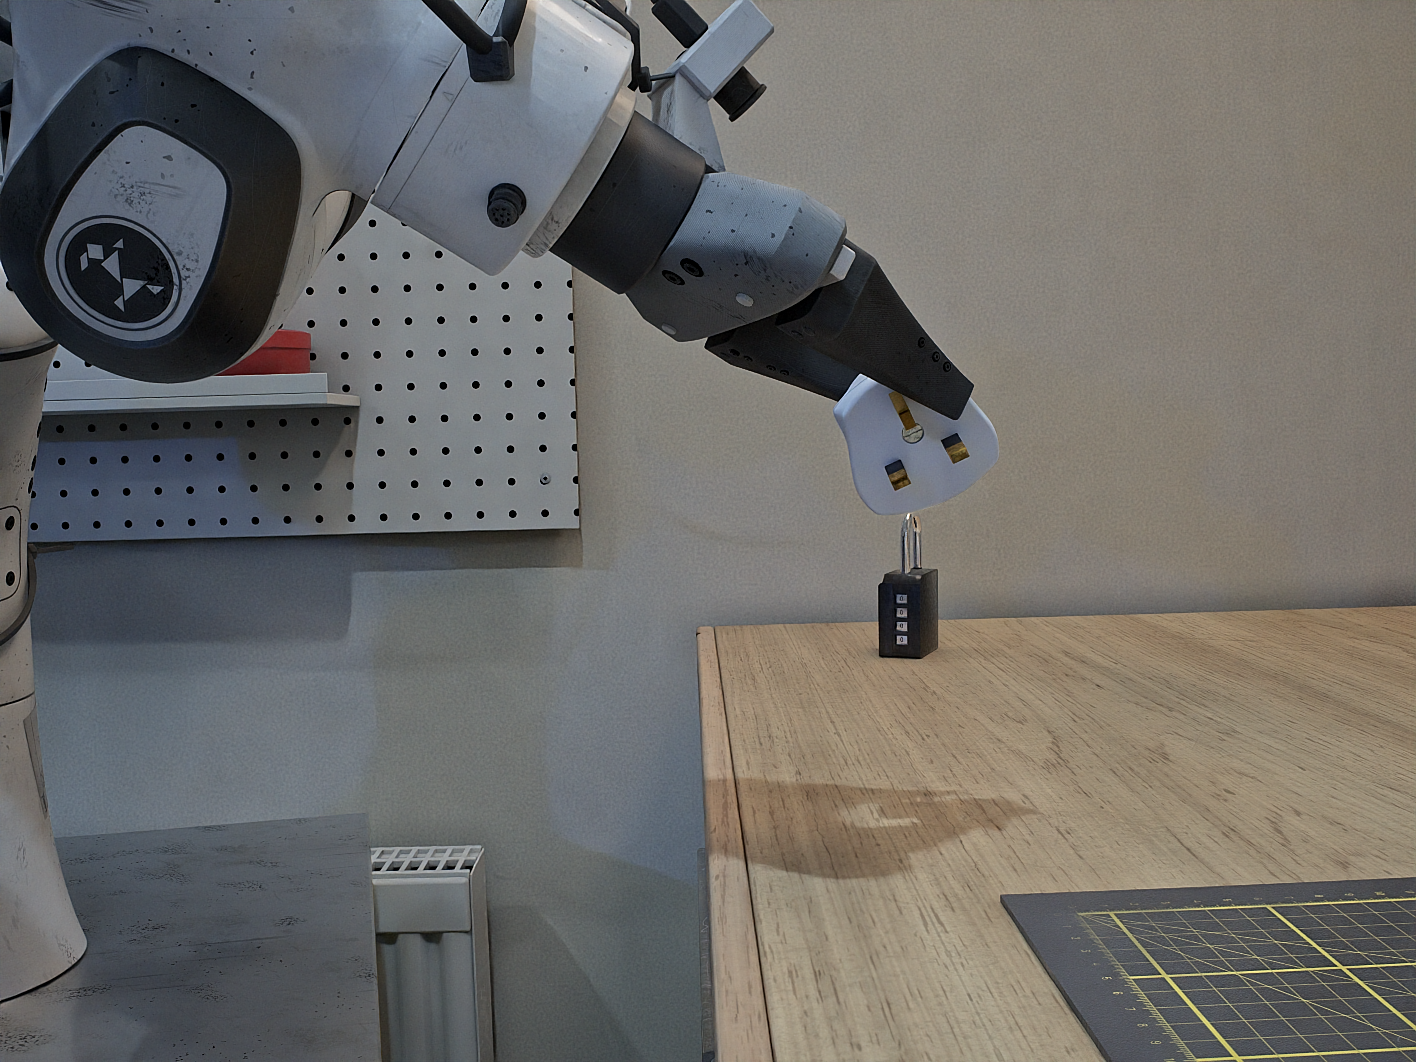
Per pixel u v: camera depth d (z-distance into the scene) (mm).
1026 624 1044
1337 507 1101
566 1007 1122
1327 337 1090
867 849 498
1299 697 744
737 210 416
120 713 1098
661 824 1111
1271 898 426
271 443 1061
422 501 1067
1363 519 1102
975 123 1073
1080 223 1081
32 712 689
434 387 1060
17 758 672
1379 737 645
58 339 426
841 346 438
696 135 447
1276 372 1092
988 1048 335
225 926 745
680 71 442
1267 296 1087
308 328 1055
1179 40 1071
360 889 805
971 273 1082
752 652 946
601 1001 1122
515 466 1066
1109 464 1095
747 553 1096
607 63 408
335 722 1101
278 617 1094
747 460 1090
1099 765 610
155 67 379
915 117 1072
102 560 1088
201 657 1095
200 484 1063
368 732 1102
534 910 1115
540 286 1056
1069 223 1080
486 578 1094
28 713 684
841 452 1091
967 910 432
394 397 1060
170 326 411
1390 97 1077
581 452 1088
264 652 1096
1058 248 1082
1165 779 582
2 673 663
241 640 1095
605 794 1109
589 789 1108
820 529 1095
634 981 1121
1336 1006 345
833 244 408
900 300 449
